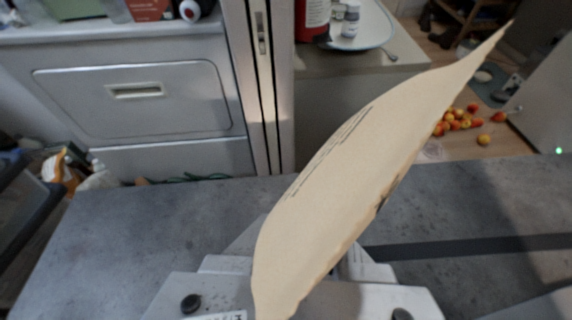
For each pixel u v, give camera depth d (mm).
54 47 764
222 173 1268
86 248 486
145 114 994
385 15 839
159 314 74
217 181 578
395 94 67
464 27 2229
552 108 1411
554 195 534
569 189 542
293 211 65
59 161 1214
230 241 487
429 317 74
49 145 1418
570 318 394
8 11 762
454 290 424
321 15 630
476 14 2131
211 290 82
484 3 2073
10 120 1355
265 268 57
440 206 524
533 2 2007
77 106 937
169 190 566
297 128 981
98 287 442
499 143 1600
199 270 99
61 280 451
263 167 1000
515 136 1635
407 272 444
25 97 1252
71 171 1341
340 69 786
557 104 1385
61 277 454
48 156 1422
